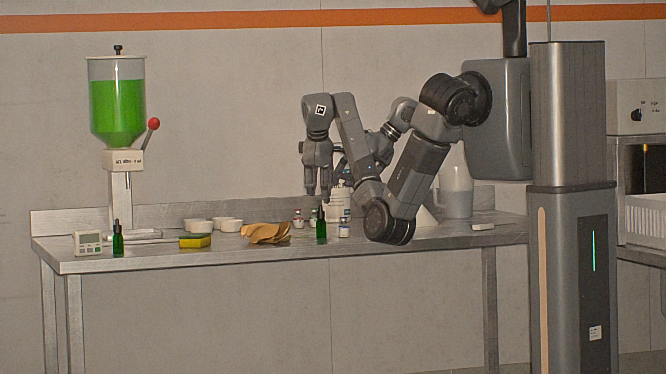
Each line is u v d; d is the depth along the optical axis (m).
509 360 5.153
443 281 5.067
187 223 4.608
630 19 5.210
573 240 3.681
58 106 4.666
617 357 3.814
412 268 5.033
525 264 5.150
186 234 4.194
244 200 4.769
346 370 4.986
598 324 3.753
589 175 3.741
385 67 4.965
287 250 4.103
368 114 4.957
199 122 4.797
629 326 5.278
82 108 4.688
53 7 4.645
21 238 4.657
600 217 3.746
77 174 4.695
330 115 4.081
